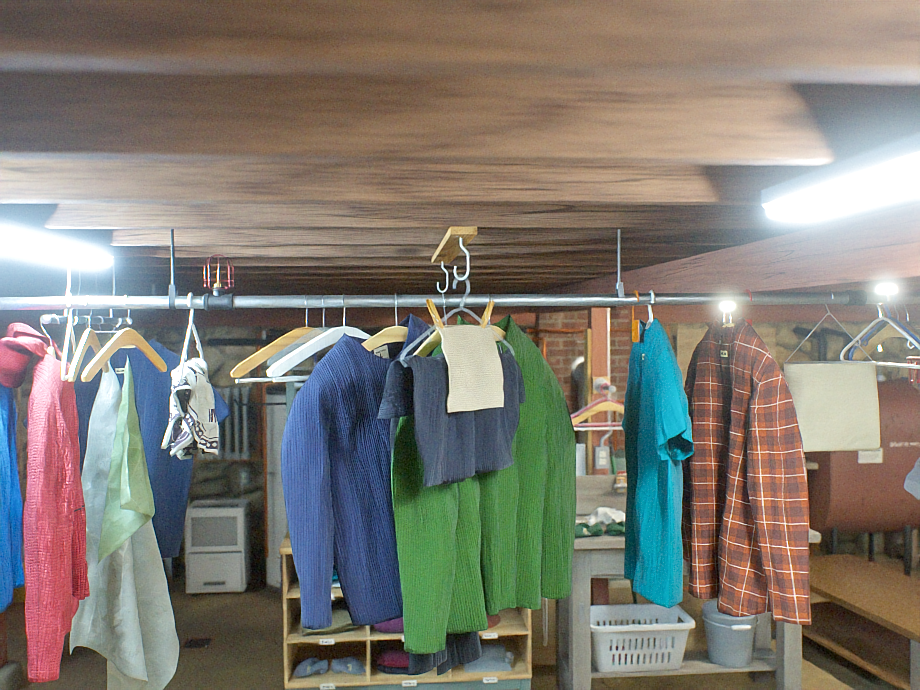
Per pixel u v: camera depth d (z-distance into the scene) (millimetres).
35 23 695
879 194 1213
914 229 1619
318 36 714
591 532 3778
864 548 6490
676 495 2125
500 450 2069
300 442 2054
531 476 2296
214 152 1105
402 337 2234
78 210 1874
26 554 1952
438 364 1915
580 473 4378
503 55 727
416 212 1934
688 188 1570
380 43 718
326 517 2076
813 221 2010
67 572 2009
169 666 2689
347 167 1519
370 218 1926
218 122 1104
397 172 1526
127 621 2490
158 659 2672
